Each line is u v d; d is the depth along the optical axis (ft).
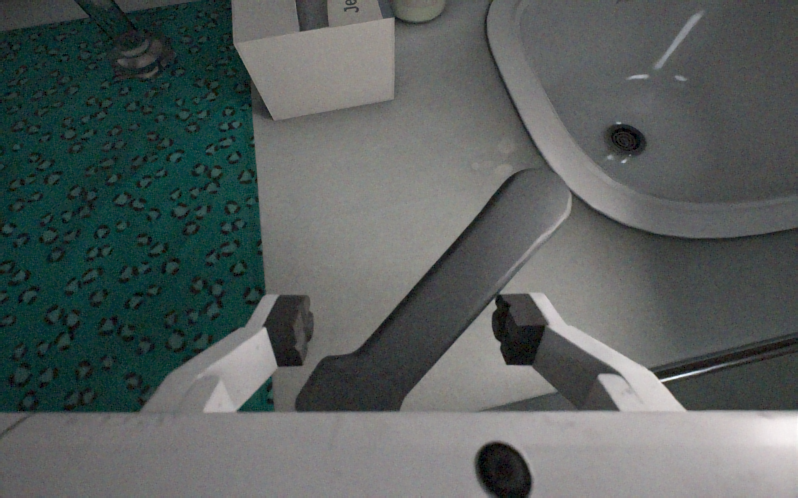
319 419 0.177
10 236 0.781
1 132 0.903
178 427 0.173
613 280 0.721
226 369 0.253
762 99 1.234
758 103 1.242
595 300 0.705
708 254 0.740
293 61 0.744
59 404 0.641
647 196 0.773
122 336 0.689
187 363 0.242
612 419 0.174
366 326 0.692
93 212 0.802
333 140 0.878
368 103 0.921
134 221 0.791
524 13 1.076
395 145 0.868
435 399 0.638
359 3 0.715
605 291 0.712
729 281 0.716
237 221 0.786
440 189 0.815
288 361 0.307
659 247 0.749
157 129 0.898
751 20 1.239
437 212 0.791
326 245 0.764
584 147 1.329
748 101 1.264
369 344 0.293
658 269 0.729
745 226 0.750
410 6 0.986
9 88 0.965
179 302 0.714
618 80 1.439
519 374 0.652
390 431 0.169
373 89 0.876
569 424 0.172
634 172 1.281
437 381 0.650
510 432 0.167
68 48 1.026
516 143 0.865
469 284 0.320
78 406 0.639
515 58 0.960
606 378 0.223
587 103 1.413
